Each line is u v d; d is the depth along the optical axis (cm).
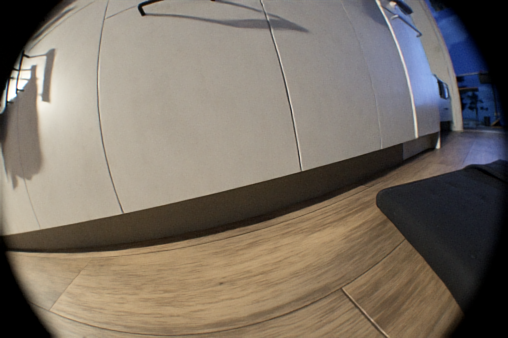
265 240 28.4
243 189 37.1
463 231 7.4
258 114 28.6
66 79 17.0
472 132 65.3
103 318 10.4
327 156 33.2
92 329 7.8
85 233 29.1
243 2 23.3
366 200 32.5
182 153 26.9
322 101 30.9
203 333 11.5
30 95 12.9
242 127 28.4
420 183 22.3
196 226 36.1
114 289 16.6
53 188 20.0
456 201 12.1
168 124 25.5
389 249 16.7
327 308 12.3
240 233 32.4
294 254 22.9
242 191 37.1
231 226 36.1
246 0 23.3
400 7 32.7
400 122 38.4
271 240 28.0
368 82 33.1
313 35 27.9
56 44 12.6
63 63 15.5
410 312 7.0
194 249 28.8
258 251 25.6
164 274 21.7
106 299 14.0
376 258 16.4
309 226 29.6
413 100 38.6
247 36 25.3
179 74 24.2
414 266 11.8
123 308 13.3
